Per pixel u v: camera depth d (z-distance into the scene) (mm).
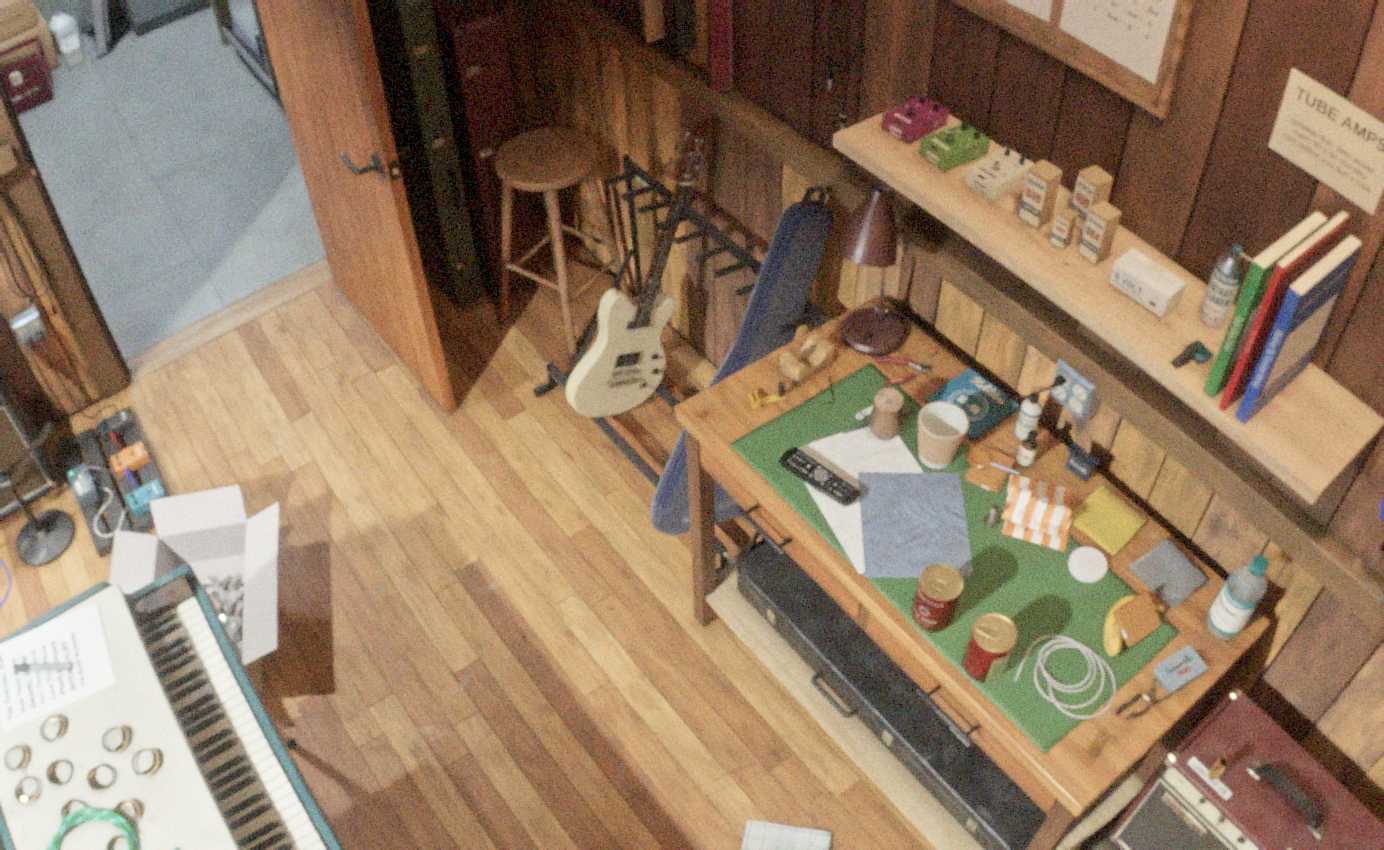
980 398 2453
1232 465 2002
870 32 2332
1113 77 1835
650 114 3299
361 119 2880
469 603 3148
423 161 3519
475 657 3029
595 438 3551
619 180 3213
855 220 2254
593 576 3205
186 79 5253
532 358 3795
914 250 2507
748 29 2689
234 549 3232
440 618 3114
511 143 3509
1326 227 1528
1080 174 1930
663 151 3346
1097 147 1965
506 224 3606
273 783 1973
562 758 2825
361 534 3314
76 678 1994
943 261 2439
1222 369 1661
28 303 3308
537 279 3679
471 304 3985
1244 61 1601
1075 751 1896
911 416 2437
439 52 3252
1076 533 2217
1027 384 2464
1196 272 1906
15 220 3109
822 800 2731
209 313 4010
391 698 2942
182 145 4820
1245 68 1606
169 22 5727
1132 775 2580
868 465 2348
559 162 3430
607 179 3193
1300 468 1608
